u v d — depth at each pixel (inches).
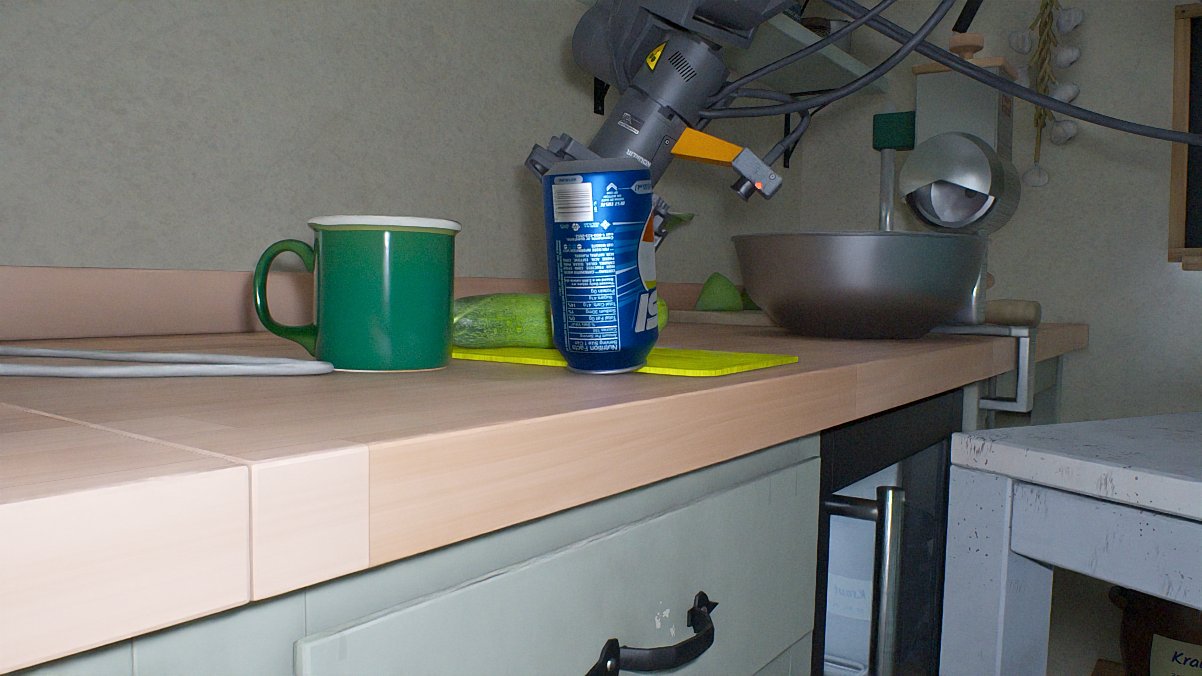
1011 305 54.35
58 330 28.79
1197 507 13.14
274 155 35.82
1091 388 64.82
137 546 8.76
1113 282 63.75
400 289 19.92
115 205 30.76
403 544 11.64
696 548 19.36
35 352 22.15
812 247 36.32
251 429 12.02
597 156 25.02
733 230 67.84
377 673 12.24
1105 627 64.60
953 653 17.39
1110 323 63.95
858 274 35.84
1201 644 50.29
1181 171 60.27
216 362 21.22
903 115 64.69
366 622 12.09
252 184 35.09
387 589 13.01
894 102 72.63
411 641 12.73
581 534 16.82
